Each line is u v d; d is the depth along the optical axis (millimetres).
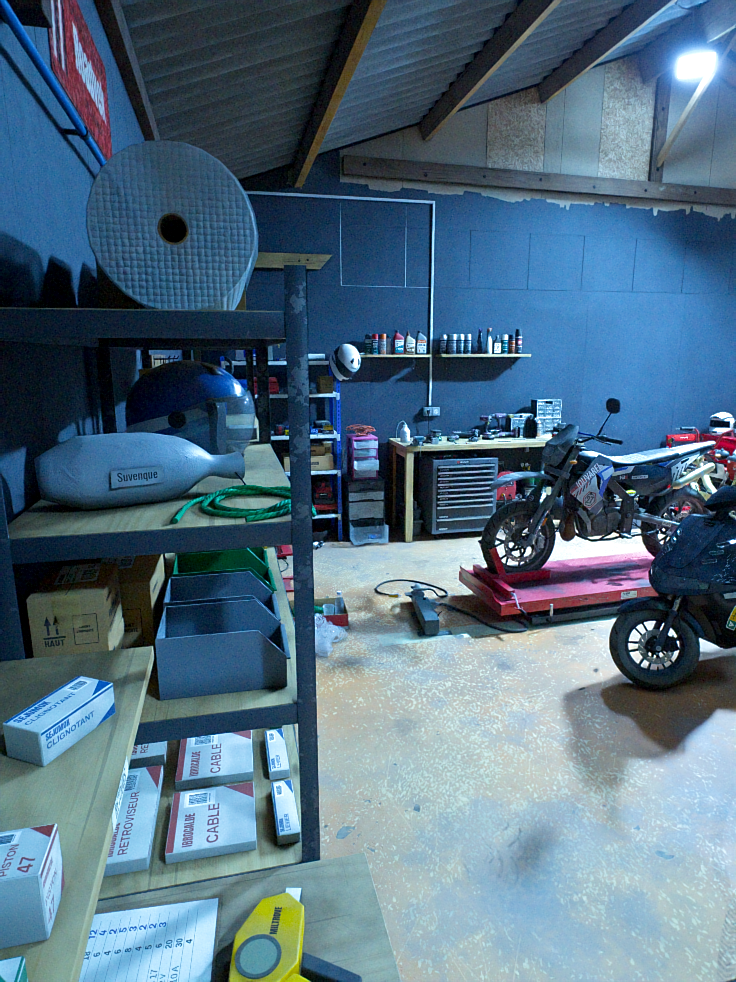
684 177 6597
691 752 2847
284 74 3697
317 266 5897
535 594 4210
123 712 792
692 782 2648
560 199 6341
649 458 4489
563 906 2054
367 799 2552
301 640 1074
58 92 1387
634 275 6707
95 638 1048
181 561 1553
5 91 1191
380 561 5501
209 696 1123
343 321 6106
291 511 1021
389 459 6478
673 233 6707
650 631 3372
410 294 6200
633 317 6811
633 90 6268
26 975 440
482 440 6249
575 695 3327
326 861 1127
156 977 913
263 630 1278
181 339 1827
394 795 2575
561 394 6811
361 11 2911
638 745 2900
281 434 5795
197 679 1115
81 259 1770
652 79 6205
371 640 3976
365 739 2951
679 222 6695
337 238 5927
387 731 3013
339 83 3553
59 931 491
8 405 1117
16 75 1263
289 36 3209
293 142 5078
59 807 626
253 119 4203
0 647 961
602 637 4009
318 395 5749
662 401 7119
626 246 6615
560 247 6451
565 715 3143
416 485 6650
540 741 2932
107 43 2427
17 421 1160
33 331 881
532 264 6421
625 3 4595
